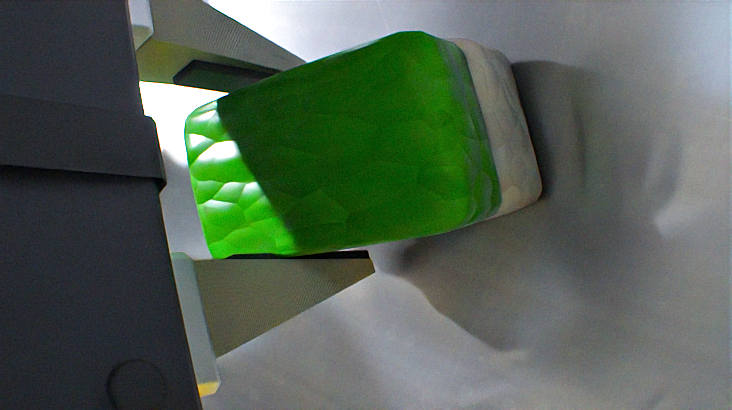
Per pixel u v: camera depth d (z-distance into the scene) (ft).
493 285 0.447
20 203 0.226
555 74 0.416
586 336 0.411
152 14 0.396
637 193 0.391
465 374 0.461
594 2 0.399
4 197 0.222
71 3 0.269
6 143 0.222
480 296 0.453
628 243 0.395
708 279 0.368
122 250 0.247
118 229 0.249
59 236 0.232
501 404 0.446
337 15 0.511
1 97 0.226
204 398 0.618
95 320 0.229
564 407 0.421
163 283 0.253
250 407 0.583
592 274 0.408
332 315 0.526
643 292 0.390
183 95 0.616
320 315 0.533
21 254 0.220
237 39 0.446
